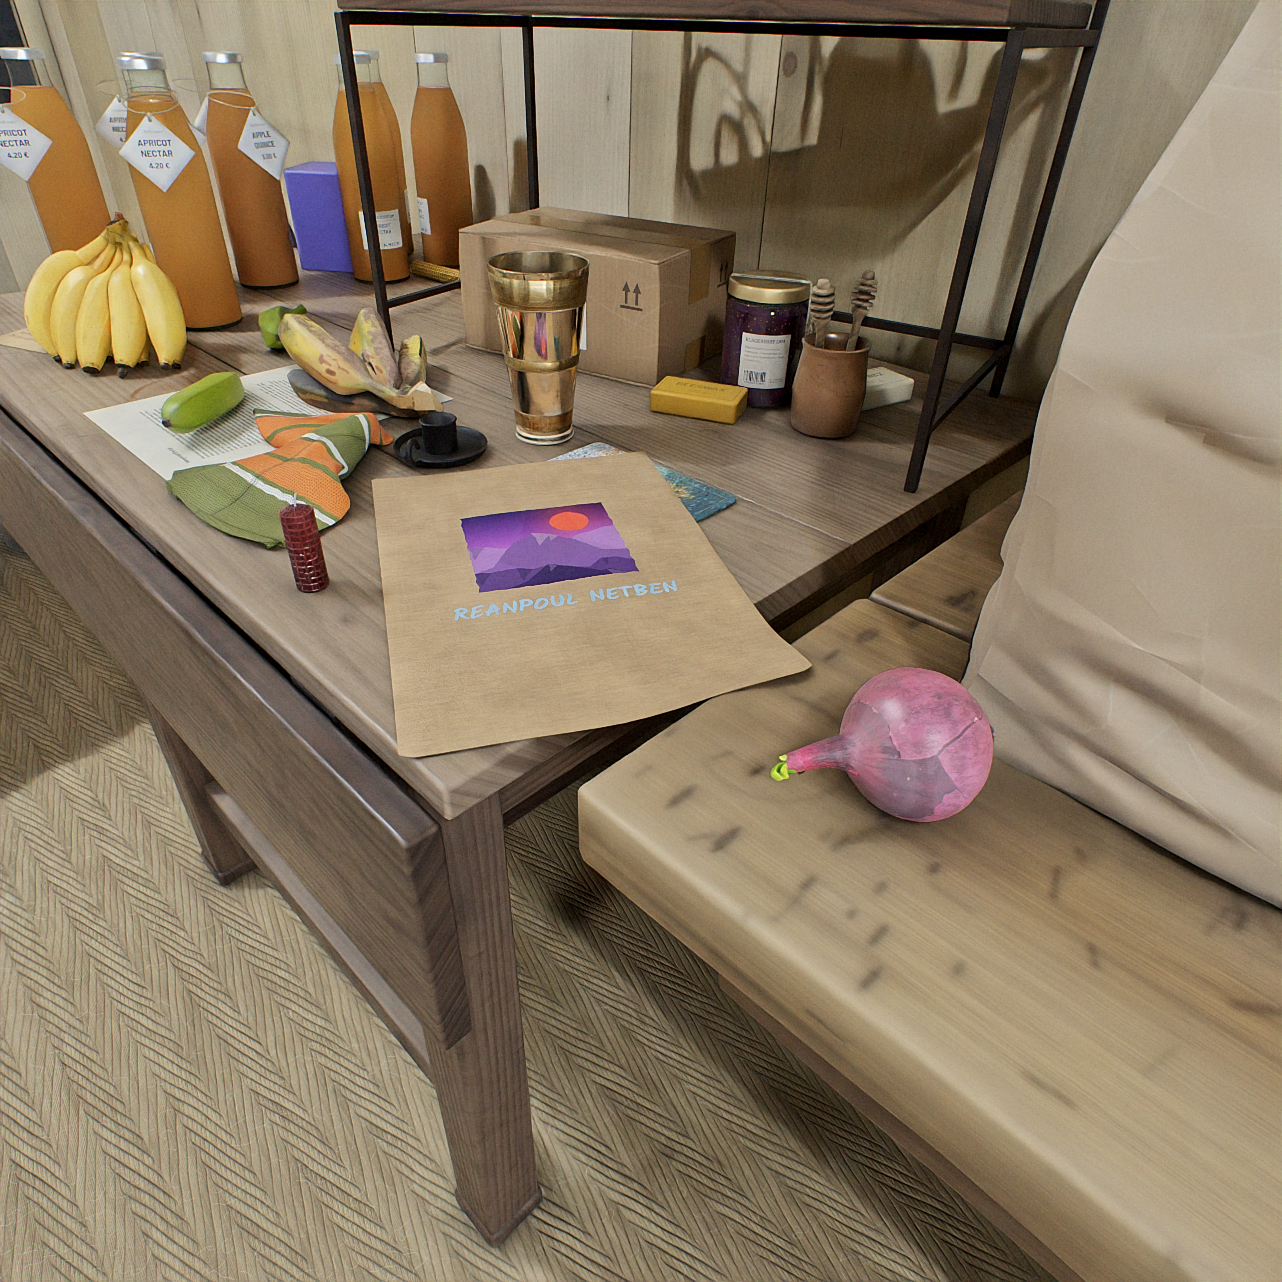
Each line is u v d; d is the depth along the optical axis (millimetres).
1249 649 350
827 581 669
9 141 995
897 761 390
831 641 549
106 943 1228
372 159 1188
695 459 796
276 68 1755
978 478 807
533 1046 1119
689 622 578
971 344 935
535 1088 1075
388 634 557
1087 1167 298
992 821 427
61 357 953
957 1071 325
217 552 641
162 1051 1103
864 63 937
